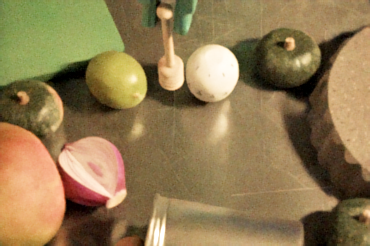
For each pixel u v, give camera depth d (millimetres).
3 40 1085
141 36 1120
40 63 1071
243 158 1037
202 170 1026
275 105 1078
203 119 1062
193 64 1025
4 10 1109
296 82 1065
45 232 904
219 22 1138
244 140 1050
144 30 1125
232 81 1029
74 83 1077
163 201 902
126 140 1040
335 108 1020
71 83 1077
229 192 1013
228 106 1073
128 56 1032
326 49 1126
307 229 995
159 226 877
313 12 1156
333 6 1163
